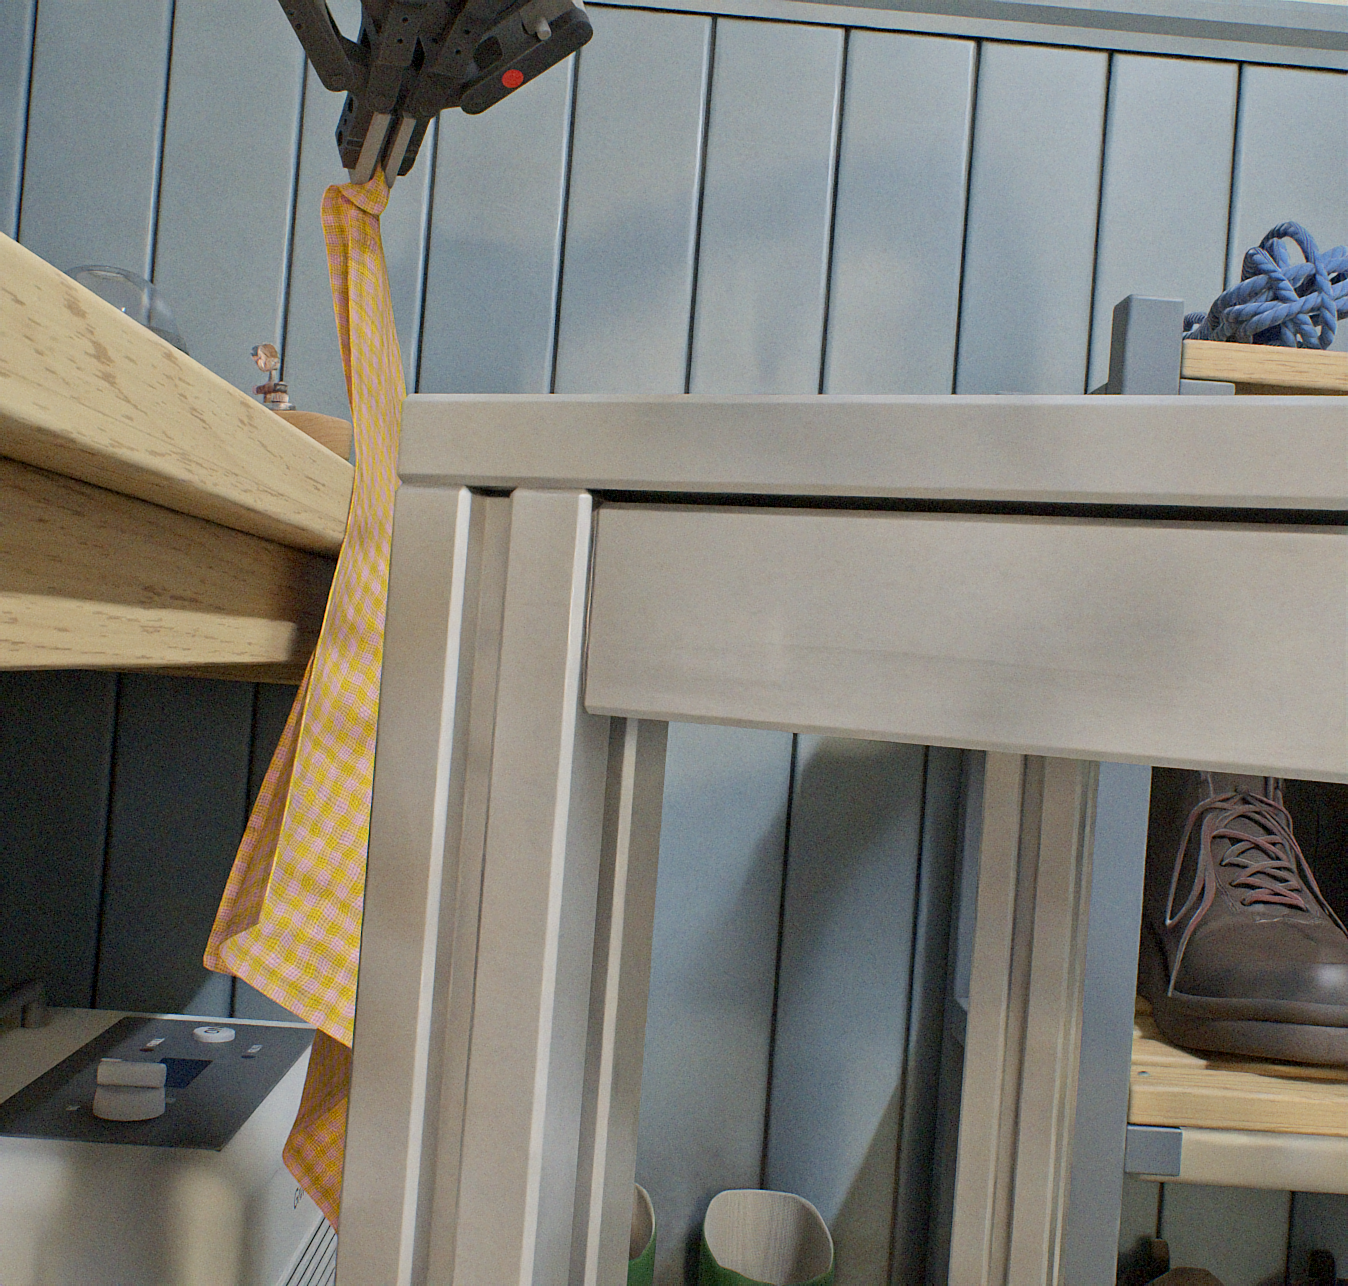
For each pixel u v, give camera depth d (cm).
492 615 29.4
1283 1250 119.6
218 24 117.8
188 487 39.1
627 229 118.7
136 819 116.9
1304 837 120.0
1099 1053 83.6
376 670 62.7
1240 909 96.8
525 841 28.1
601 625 28.0
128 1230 74.4
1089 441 24.5
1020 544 25.1
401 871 29.1
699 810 118.4
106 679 116.9
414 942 29.0
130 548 41.2
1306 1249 119.6
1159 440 24.1
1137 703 24.3
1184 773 106.4
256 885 54.7
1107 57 120.3
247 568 53.5
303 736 59.9
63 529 36.4
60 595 36.5
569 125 118.8
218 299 117.5
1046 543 24.9
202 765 117.1
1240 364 84.7
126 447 34.0
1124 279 120.0
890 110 119.5
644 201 118.8
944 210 119.6
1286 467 23.4
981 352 119.5
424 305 118.7
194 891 117.0
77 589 37.6
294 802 60.0
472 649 29.4
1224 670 23.8
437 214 118.2
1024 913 68.4
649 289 118.7
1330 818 112.1
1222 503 23.8
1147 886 111.9
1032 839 68.4
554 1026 28.0
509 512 28.7
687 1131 118.0
